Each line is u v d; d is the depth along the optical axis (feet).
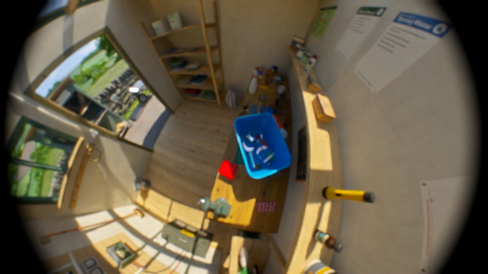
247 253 1.320
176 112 6.448
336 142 1.022
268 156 2.395
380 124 0.455
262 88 3.629
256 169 2.279
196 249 2.371
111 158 2.246
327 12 0.892
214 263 2.210
